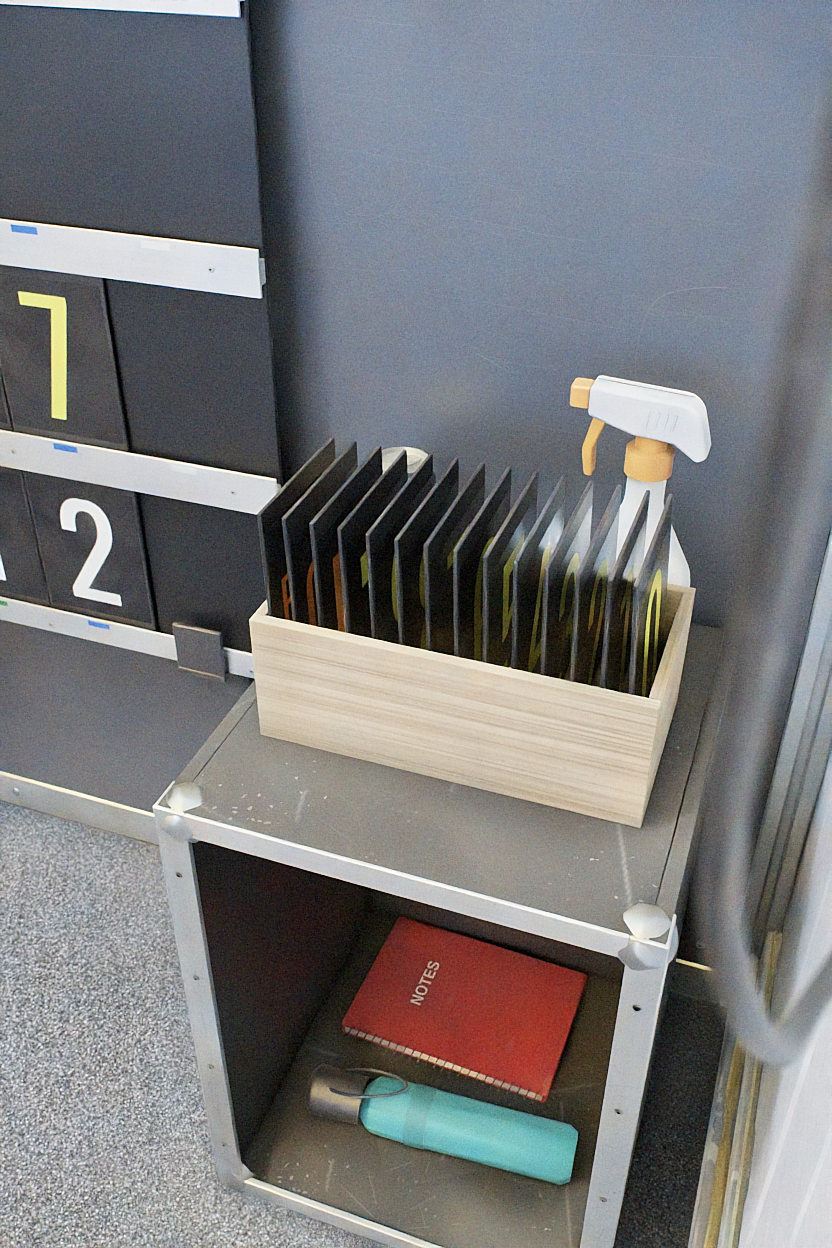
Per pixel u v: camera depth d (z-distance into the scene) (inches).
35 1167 40.93
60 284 36.71
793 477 3.32
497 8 29.60
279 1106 42.42
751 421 33.20
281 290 36.08
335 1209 38.96
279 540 30.20
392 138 32.33
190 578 41.97
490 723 29.40
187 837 30.28
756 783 40.12
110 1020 45.96
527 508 30.34
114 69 32.43
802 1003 6.39
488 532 29.87
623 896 27.74
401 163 32.62
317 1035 44.90
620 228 31.53
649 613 28.60
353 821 29.77
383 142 32.48
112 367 37.79
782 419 3.25
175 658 43.90
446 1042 44.14
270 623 30.19
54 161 34.65
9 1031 45.52
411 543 28.88
